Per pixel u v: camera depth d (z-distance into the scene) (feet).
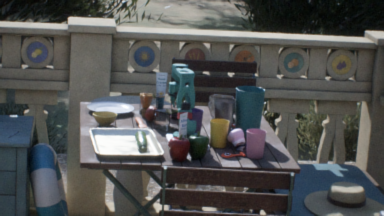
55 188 14.971
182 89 12.628
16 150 14.646
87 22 16.070
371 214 14.024
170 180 10.309
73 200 16.556
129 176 15.514
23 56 16.094
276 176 10.328
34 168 15.011
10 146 14.551
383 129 16.882
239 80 16.190
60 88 16.176
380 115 16.814
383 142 16.939
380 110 16.793
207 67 16.123
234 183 10.334
